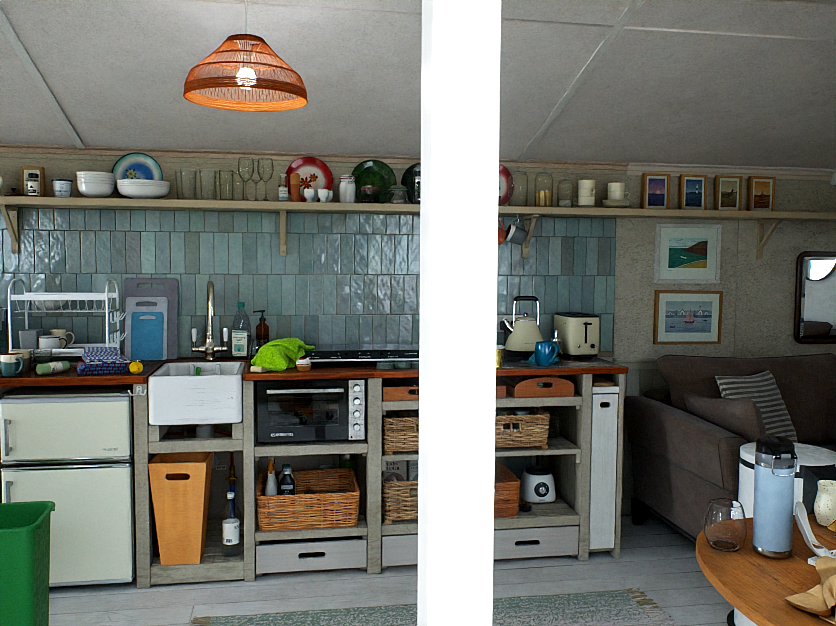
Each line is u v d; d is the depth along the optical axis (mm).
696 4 2664
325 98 3242
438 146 994
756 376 3758
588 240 4088
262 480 3695
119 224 3682
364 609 3058
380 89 3185
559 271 4072
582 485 3559
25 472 3127
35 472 3133
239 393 3253
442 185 999
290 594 3205
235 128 3485
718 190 4148
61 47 2788
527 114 3463
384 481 3436
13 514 2788
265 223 3798
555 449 3533
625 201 3894
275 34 2760
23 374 3195
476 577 1043
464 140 1000
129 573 3225
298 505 3525
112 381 3160
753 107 3484
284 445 3329
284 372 3306
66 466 3153
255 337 3827
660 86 3255
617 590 3249
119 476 3190
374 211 3727
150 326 3675
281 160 3785
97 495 3181
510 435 3503
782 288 4307
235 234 3778
